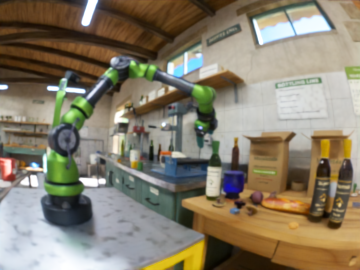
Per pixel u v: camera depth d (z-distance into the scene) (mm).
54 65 3030
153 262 236
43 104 3632
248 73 1242
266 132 1014
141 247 273
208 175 721
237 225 475
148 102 2147
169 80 501
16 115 2930
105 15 1697
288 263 325
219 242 1047
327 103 699
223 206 626
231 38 1368
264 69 1111
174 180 878
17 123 2981
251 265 760
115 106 4674
